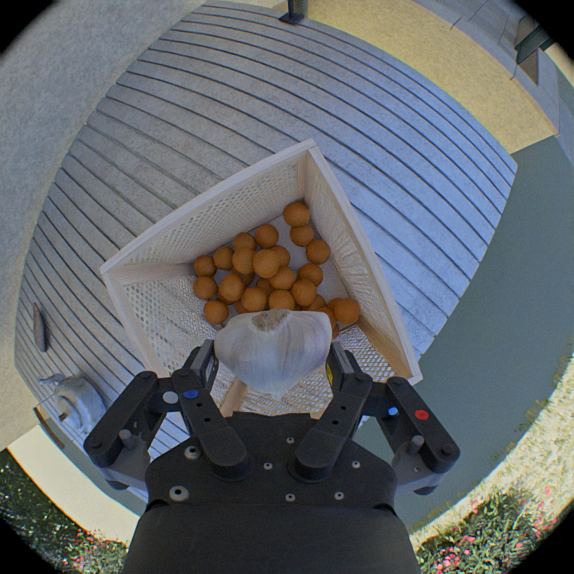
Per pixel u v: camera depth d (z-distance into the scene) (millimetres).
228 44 494
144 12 380
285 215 464
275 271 456
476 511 1203
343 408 89
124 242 571
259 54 496
